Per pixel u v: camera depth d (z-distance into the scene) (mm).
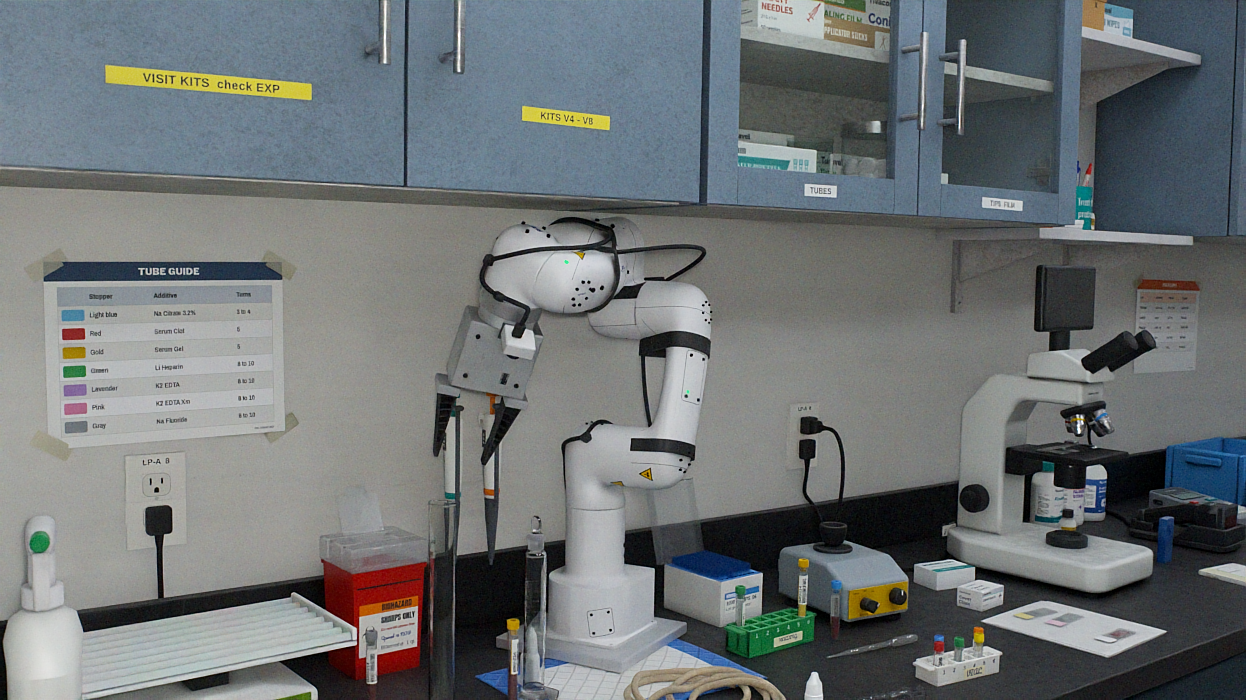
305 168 1158
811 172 1568
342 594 1432
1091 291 1977
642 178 1403
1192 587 1895
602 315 1572
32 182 1205
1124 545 1950
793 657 1533
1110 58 2249
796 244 1999
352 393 1542
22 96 1004
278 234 1469
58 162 1025
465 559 1628
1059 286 1909
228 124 1111
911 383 2198
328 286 1513
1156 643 1606
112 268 1354
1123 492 2610
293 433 1498
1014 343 2378
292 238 1480
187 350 1411
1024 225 1936
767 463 1993
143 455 1384
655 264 1823
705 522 1884
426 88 1230
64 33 1020
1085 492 2384
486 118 1274
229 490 1454
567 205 1541
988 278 2314
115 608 1358
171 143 1081
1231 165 2268
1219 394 2892
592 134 1357
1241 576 1936
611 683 1422
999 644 1596
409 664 1465
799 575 1596
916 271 2185
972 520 2050
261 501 1479
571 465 1542
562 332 1730
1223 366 2895
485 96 1271
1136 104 2420
